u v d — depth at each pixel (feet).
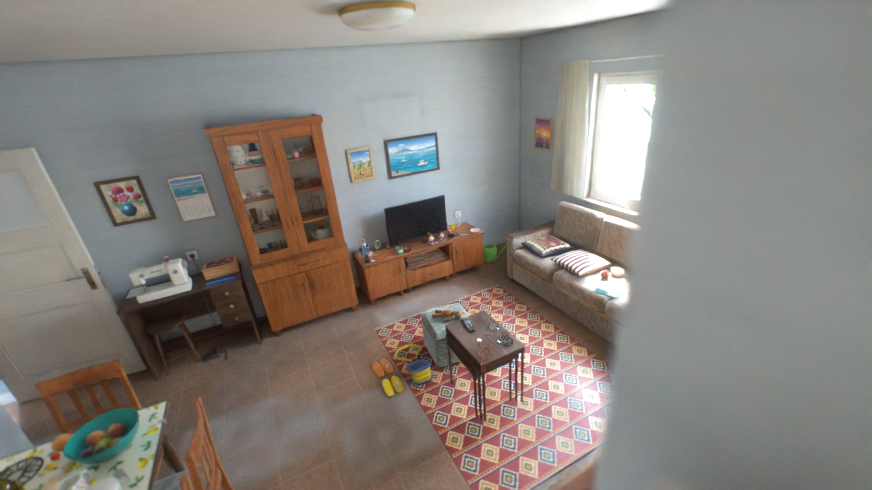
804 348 0.778
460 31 10.317
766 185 0.764
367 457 8.101
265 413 9.441
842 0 0.609
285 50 10.764
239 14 5.560
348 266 12.468
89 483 5.375
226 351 11.857
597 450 7.807
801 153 0.703
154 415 6.441
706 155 0.850
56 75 8.852
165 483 6.233
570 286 11.282
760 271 0.814
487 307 12.863
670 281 1.010
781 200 0.748
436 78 13.064
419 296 13.904
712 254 0.894
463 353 8.590
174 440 8.918
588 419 8.493
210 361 11.473
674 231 0.964
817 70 0.656
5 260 9.213
